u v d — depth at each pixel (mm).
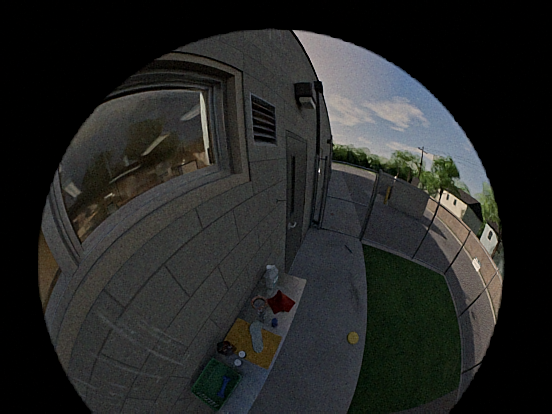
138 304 270
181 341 460
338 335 1540
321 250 2801
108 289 170
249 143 519
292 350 1471
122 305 214
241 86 251
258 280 1158
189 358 513
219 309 712
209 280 587
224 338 816
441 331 917
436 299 1448
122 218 230
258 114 603
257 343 788
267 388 1130
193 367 543
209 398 483
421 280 1917
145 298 295
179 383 428
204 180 461
